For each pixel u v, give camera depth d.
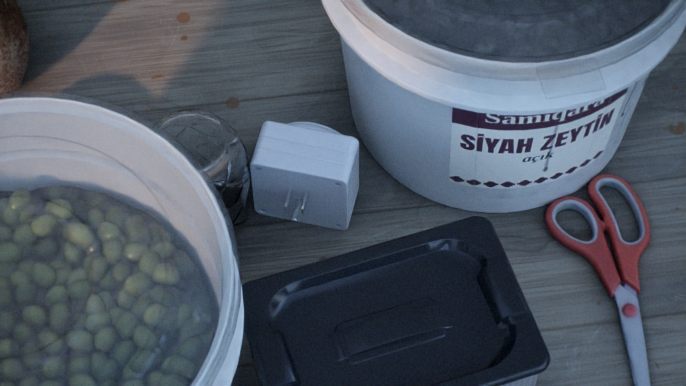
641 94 1.240
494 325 0.998
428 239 1.022
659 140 1.217
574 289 1.148
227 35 1.277
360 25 1.044
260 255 1.168
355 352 0.986
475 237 1.022
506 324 0.996
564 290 1.148
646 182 1.196
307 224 1.181
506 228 1.177
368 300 1.009
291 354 0.989
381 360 0.986
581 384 1.108
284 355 0.977
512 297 0.996
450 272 1.019
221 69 1.259
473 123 1.060
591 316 1.136
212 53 1.267
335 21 1.059
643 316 1.136
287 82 1.251
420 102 1.065
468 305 1.006
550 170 1.128
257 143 1.134
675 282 1.150
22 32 1.199
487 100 1.021
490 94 1.023
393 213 1.185
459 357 0.987
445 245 1.025
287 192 1.147
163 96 1.246
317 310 1.006
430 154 1.123
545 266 1.159
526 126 1.058
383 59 1.040
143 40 1.276
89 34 1.280
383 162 1.193
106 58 1.267
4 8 1.187
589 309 1.140
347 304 1.008
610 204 1.187
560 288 1.149
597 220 1.166
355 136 1.223
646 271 1.155
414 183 1.179
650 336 1.127
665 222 1.177
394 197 1.193
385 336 0.990
